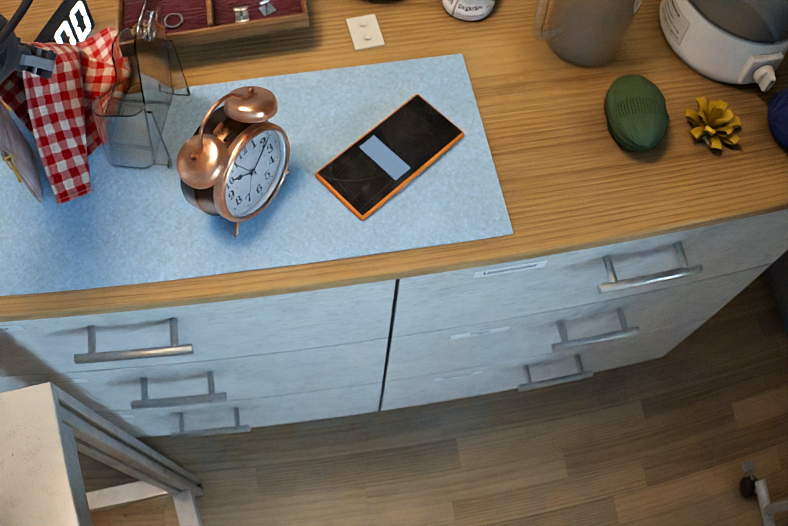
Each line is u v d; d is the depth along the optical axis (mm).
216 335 896
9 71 621
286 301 824
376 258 762
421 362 1131
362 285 812
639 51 897
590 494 1381
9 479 674
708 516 1327
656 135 781
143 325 838
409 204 790
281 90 874
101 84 860
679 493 1363
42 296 745
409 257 761
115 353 802
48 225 786
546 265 844
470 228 773
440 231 772
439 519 1374
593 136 832
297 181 809
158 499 1406
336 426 1487
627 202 786
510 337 1086
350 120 849
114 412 1193
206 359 977
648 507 1354
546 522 1356
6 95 805
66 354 904
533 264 834
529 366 1277
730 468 1380
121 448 921
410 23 928
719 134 815
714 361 1517
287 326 898
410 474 1427
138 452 1033
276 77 884
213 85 881
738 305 1584
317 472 1435
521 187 800
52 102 791
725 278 1035
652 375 1512
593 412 1477
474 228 773
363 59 899
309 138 838
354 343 995
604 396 1494
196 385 1087
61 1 969
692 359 1524
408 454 1450
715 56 834
